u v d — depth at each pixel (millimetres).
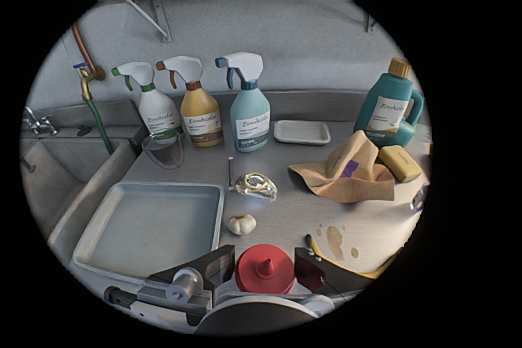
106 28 458
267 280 126
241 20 409
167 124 508
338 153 372
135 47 495
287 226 318
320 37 404
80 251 291
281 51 448
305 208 340
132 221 357
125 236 331
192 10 406
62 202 841
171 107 487
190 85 397
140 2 399
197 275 88
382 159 393
